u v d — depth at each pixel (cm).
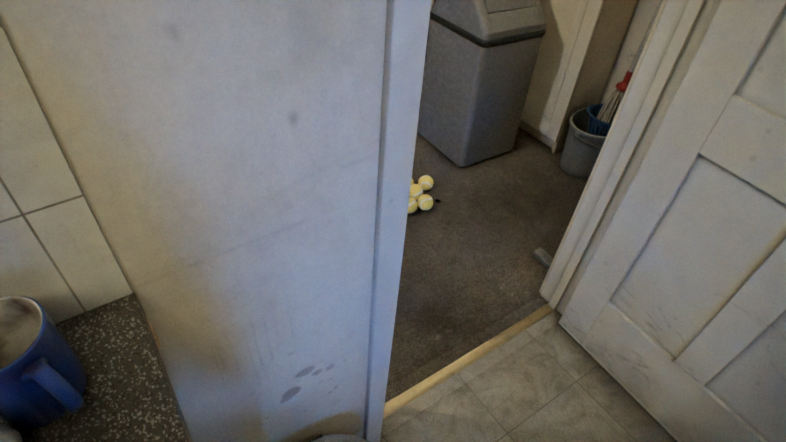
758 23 80.6
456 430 131.6
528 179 218.2
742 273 99.8
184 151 44.0
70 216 40.6
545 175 221.1
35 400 36.2
